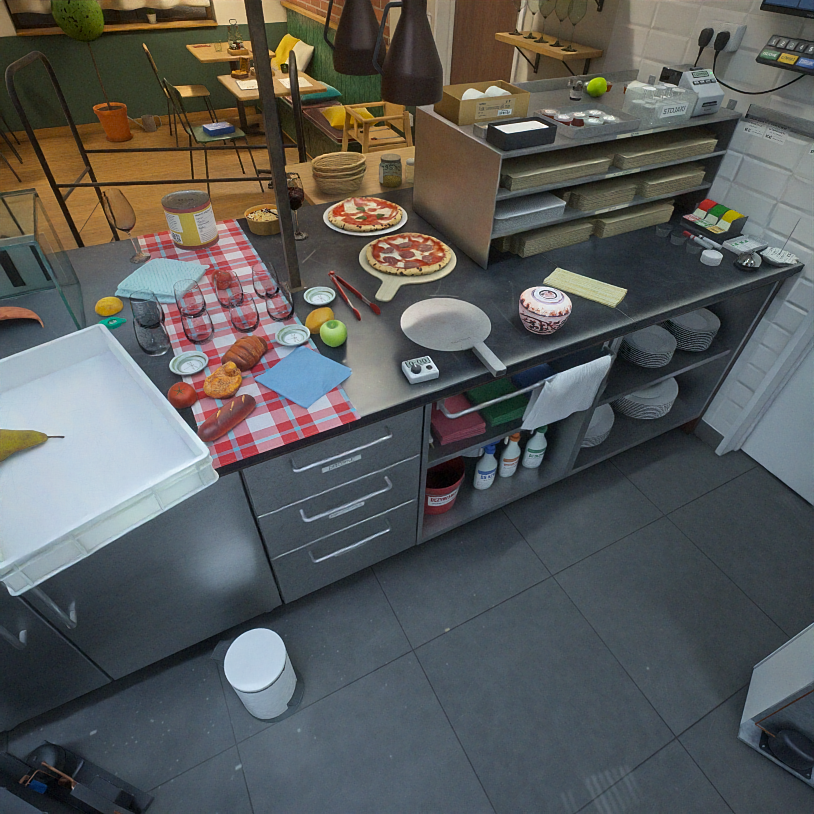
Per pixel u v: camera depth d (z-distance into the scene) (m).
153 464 1.120
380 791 1.476
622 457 2.395
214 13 5.291
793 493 2.271
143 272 1.644
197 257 1.781
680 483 2.295
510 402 1.774
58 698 1.457
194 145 5.213
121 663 1.493
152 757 1.521
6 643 1.220
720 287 1.727
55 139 5.238
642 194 1.935
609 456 2.213
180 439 1.173
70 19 4.463
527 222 1.742
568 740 1.578
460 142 1.668
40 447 1.146
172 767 1.505
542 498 2.219
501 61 3.052
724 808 1.468
